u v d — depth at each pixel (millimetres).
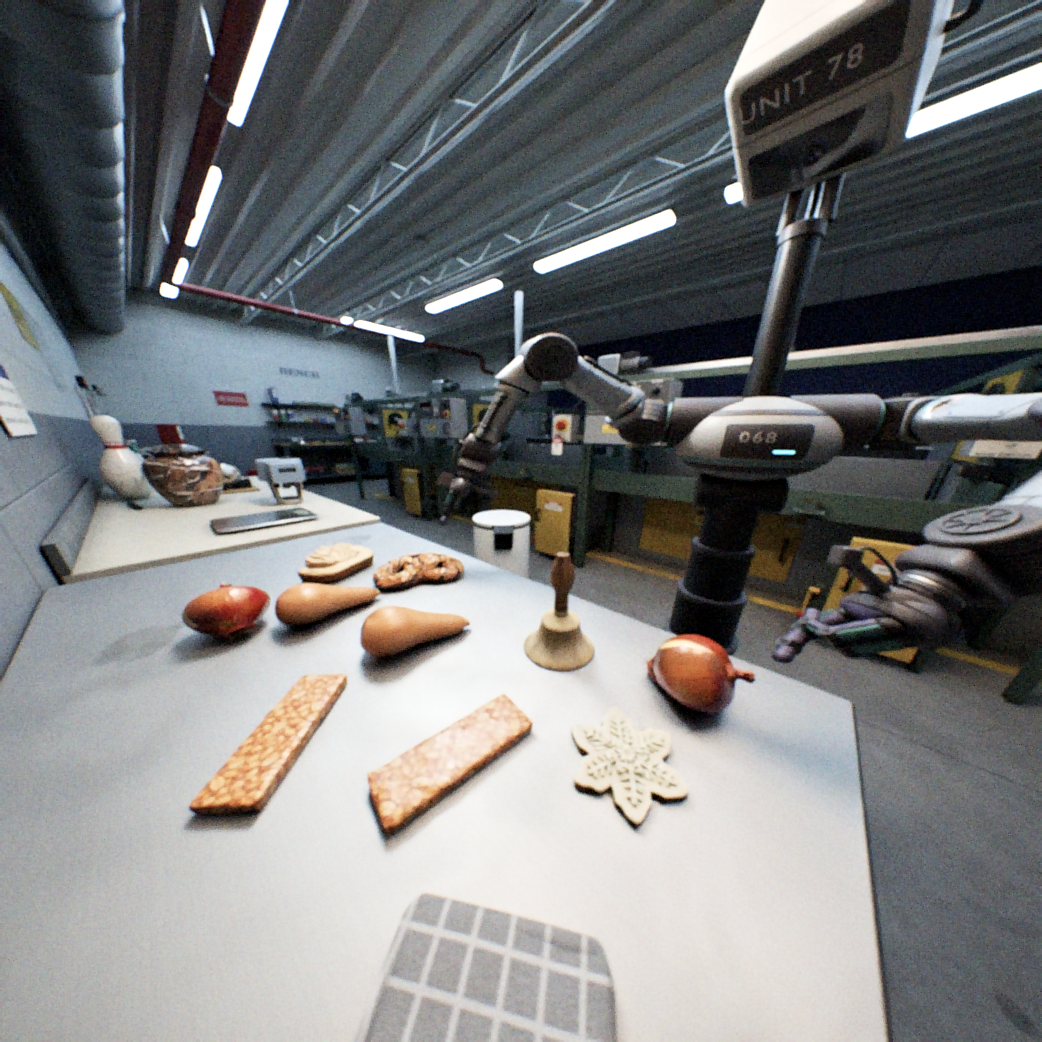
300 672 339
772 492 572
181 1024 138
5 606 398
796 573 1845
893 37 328
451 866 190
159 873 185
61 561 578
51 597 479
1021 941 610
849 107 383
